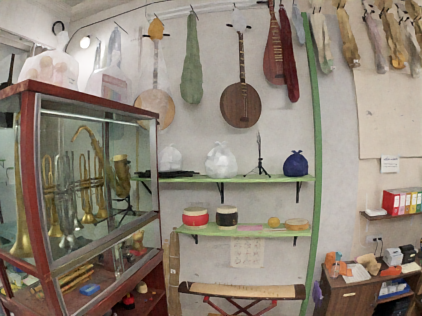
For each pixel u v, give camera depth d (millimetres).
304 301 1890
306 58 1950
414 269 1301
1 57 2789
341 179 1899
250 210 2107
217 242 2185
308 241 1976
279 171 2040
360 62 1815
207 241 2208
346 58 1777
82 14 2531
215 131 2171
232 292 1829
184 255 2268
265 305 2073
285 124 2019
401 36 1509
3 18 1612
